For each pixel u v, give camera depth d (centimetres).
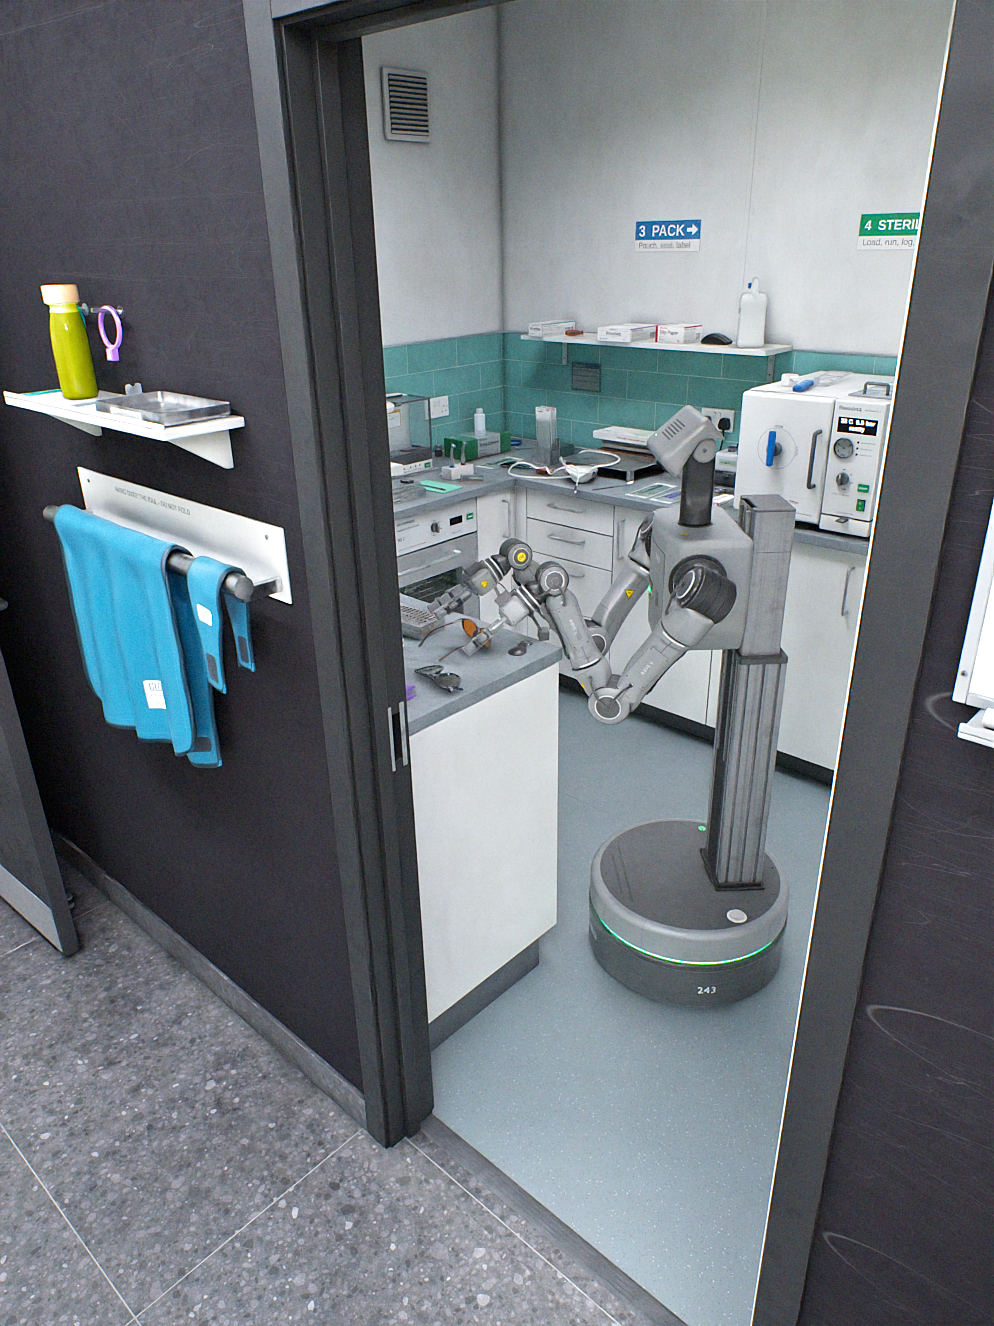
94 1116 216.6
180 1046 234.7
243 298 144.3
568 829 315.6
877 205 313.4
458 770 208.0
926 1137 107.0
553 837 244.6
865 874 99.8
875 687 92.1
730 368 367.3
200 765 195.0
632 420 406.1
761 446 306.6
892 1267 117.0
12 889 276.8
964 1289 110.3
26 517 235.4
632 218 376.1
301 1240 188.6
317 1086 222.3
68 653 246.2
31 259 188.4
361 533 150.8
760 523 205.1
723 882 244.2
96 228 167.4
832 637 310.1
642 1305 175.5
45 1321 175.7
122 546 176.9
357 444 145.3
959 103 71.9
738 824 236.6
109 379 182.2
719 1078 222.0
